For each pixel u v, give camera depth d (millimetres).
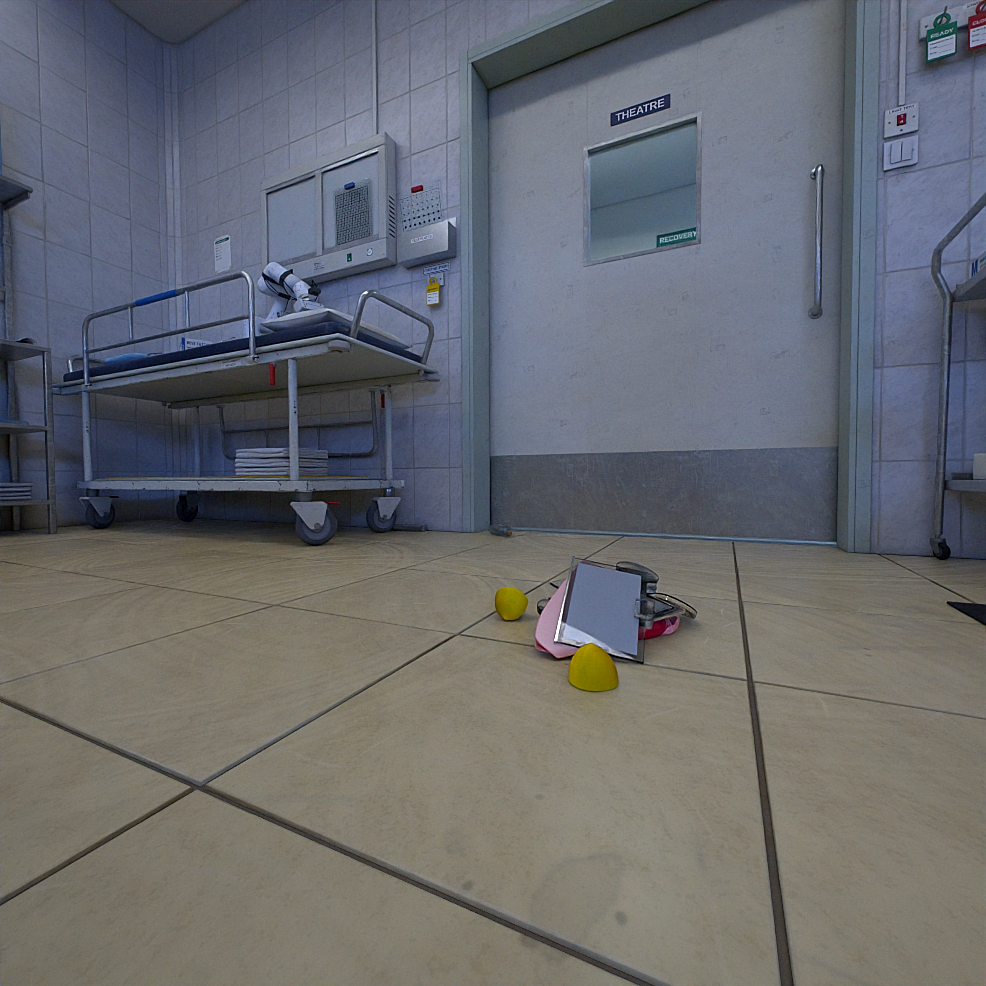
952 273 1449
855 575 1210
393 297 2351
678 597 997
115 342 2775
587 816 354
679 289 1933
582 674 566
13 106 2370
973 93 1418
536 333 2204
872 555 1514
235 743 454
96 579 1203
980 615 841
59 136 2534
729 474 1873
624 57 2000
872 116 1511
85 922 271
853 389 1553
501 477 2302
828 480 1733
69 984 238
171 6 2764
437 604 952
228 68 2820
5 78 2343
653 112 1954
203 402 2813
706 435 1906
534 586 1105
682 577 1196
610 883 296
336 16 2455
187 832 340
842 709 515
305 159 2576
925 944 256
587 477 2119
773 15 1766
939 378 1469
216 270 2916
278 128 2656
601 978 239
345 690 566
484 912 280
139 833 339
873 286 1523
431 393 2271
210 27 2878
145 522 2792
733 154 1836
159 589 1090
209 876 302
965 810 359
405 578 1199
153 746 449
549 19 1956
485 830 340
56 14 2518
